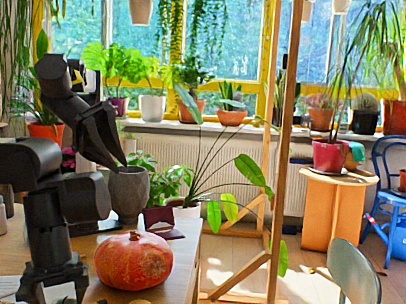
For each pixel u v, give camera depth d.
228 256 2.803
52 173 0.633
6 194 1.260
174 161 3.311
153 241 0.924
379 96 3.239
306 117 1.985
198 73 3.136
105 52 3.392
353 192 2.810
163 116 3.431
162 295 0.888
